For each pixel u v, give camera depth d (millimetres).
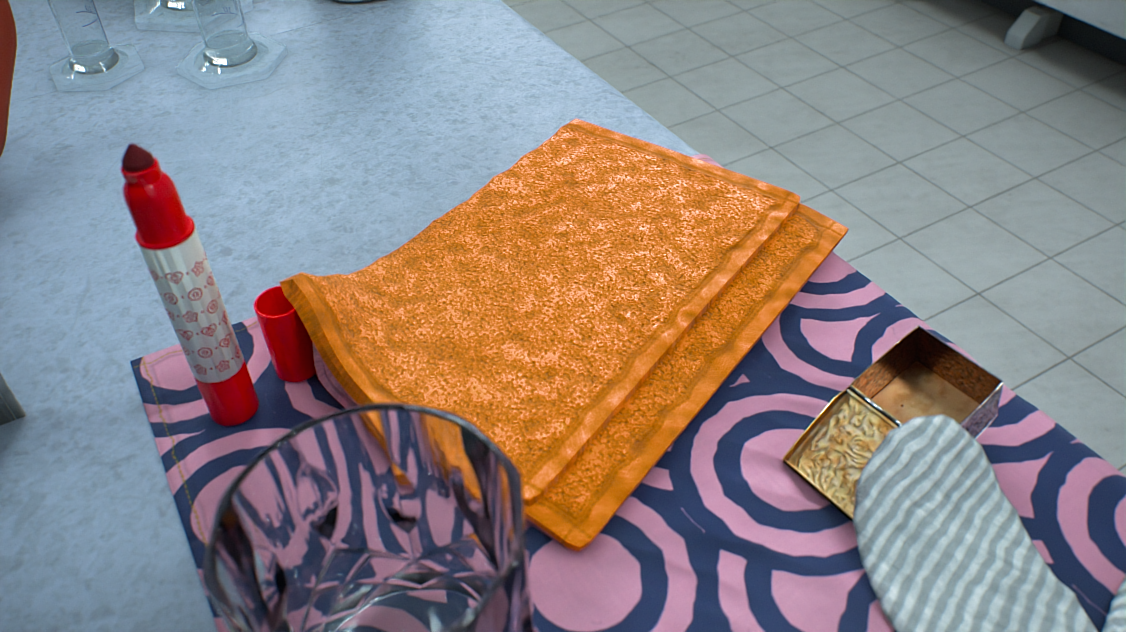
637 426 363
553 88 581
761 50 2489
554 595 321
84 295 448
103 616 321
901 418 369
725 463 361
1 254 474
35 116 575
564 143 505
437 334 396
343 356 370
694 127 2215
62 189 515
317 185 511
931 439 328
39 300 446
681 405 372
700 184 472
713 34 2566
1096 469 353
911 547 322
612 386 371
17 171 530
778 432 371
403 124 555
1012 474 353
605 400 366
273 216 491
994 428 369
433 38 637
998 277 1785
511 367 380
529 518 334
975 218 1922
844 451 350
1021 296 1743
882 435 345
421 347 391
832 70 2398
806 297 430
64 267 464
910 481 326
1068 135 2141
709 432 372
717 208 456
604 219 452
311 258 464
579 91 578
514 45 626
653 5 2713
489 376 377
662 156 491
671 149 526
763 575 324
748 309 411
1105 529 334
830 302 427
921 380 376
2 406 383
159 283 330
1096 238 1862
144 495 359
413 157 528
